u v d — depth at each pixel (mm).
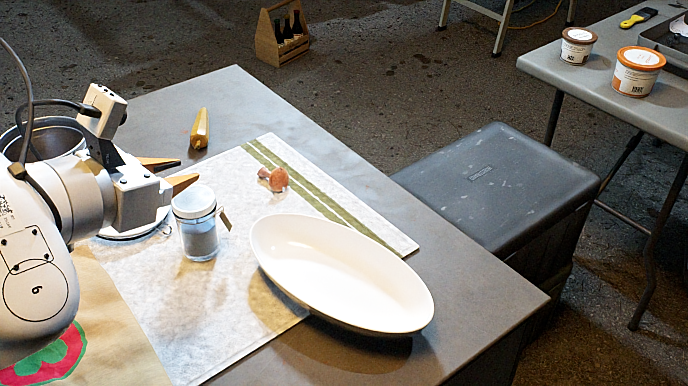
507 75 3219
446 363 751
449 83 3148
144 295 820
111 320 773
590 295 2086
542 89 3115
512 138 1737
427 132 2811
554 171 1625
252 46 3427
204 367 737
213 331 776
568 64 1748
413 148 2715
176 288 830
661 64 1562
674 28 1861
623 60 1577
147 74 3176
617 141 2777
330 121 2868
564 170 1629
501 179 1596
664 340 1949
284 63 3268
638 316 1932
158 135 1108
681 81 1684
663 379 1841
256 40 3244
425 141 2757
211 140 1098
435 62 3315
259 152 1066
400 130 2820
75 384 715
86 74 3162
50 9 3759
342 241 865
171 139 1099
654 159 2677
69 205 518
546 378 1838
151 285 833
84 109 510
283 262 859
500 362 870
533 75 1762
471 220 1475
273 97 1211
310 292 818
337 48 3422
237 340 767
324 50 3402
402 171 1609
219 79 1261
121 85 3089
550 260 1670
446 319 802
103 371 727
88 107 515
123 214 560
